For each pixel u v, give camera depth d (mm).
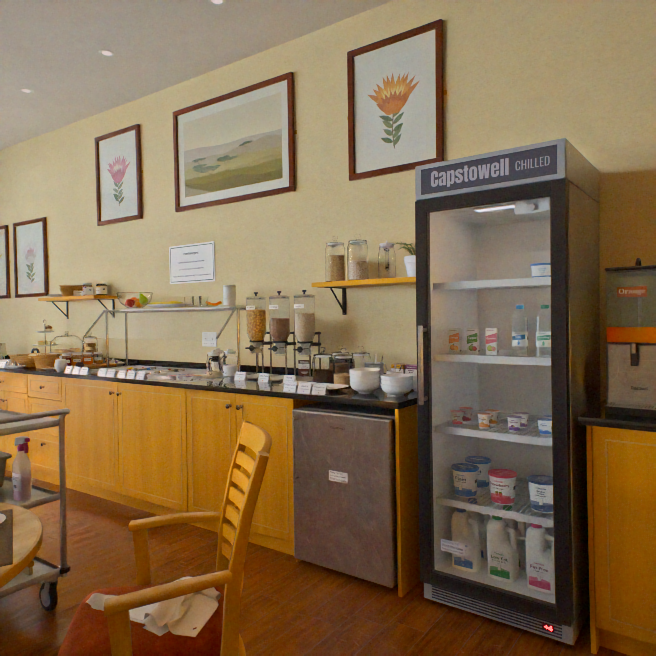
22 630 2405
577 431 2272
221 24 3540
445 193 2398
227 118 4101
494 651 2191
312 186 3678
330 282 3318
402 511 2613
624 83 2619
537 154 2175
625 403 2278
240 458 1804
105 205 5009
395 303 3339
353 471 2707
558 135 2788
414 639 2273
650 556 2057
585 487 2381
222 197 4153
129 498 3920
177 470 3508
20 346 5972
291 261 3797
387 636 2295
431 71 3161
